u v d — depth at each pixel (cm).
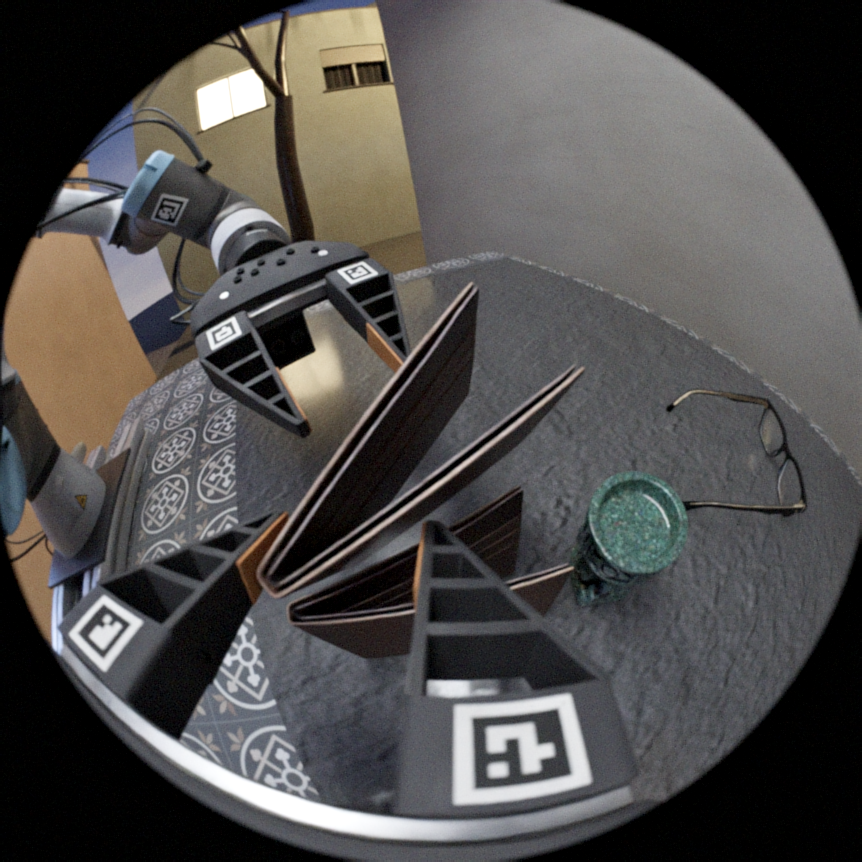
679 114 21.0
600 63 23.8
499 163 67.5
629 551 12.7
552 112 43.1
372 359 41.8
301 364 44.4
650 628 14.3
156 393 50.6
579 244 61.7
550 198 61.0
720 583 14.4
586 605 16.1
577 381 32.6
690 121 20.3
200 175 16.4
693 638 12.5
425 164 96.6
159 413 43.8
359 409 34.4
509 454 26.9
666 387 29.8
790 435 20.5
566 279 55.7
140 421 36.1
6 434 6.2
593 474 23.9
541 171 57.9
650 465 23.3
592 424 27.8
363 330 16.9
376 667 15.9
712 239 32.4
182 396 46.2
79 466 20.8
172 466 32.6
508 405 31.4
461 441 28.8
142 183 12.0
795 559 12.0
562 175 53.7
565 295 49.8
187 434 37.1
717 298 37.4
